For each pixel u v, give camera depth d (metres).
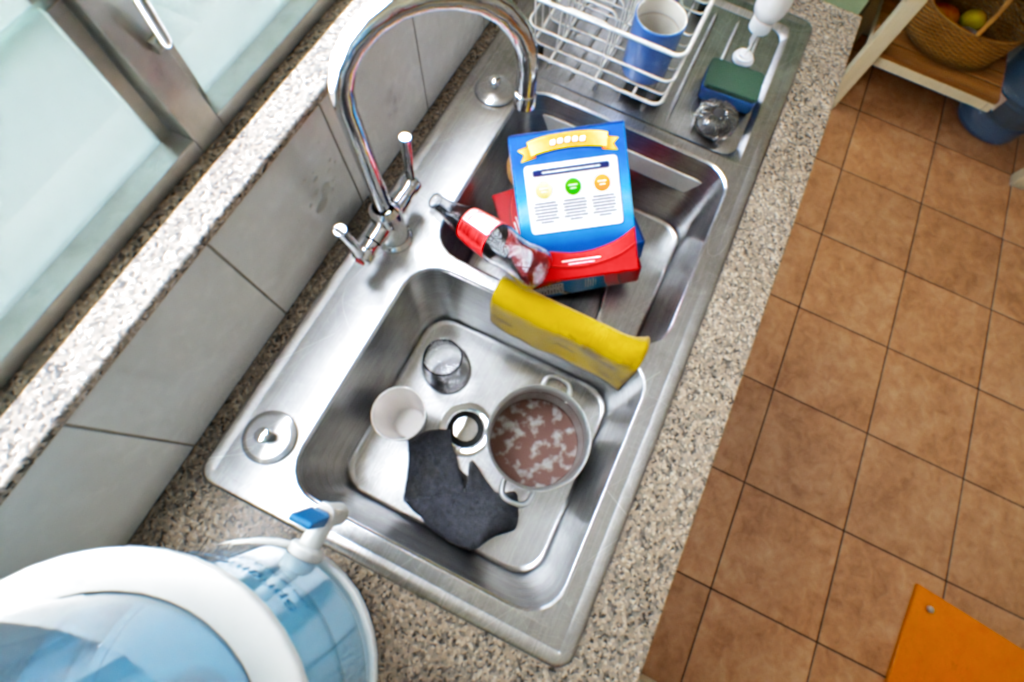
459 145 0.768
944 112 2.047
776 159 0.800
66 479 0.451
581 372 0.807
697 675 1.356
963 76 1.748
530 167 0.679
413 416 0.802
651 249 0.928
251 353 0.634
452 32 0.746
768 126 0.815
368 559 0.580
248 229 0.527
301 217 0.604
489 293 0.702
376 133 0.676
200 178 0.488
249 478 0.601
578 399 0.831
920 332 1.722
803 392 1.627
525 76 0.498
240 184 0.488
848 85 1.895
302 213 0.602
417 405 0.779
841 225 1.840
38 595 0.294
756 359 1.653
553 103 0.824
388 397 0.733
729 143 0.809
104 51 0.393
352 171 0.663
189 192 0.482
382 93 0.646
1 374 0.409
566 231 0.695
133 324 0.440
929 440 1.602
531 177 0.681
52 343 0.429
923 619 1.422
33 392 0.416
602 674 0.561
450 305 0.805
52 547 0.471
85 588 0.296
